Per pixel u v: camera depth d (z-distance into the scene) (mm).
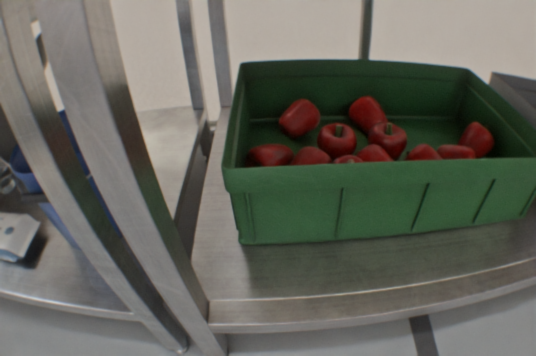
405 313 432
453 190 462
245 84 728
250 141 744
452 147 595
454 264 474
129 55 902
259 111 789
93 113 192
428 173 427
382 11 841
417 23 863
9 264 473
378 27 878
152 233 278
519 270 444
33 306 600
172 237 316
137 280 389
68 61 163
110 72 188
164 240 291
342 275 478
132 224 269
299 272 485
